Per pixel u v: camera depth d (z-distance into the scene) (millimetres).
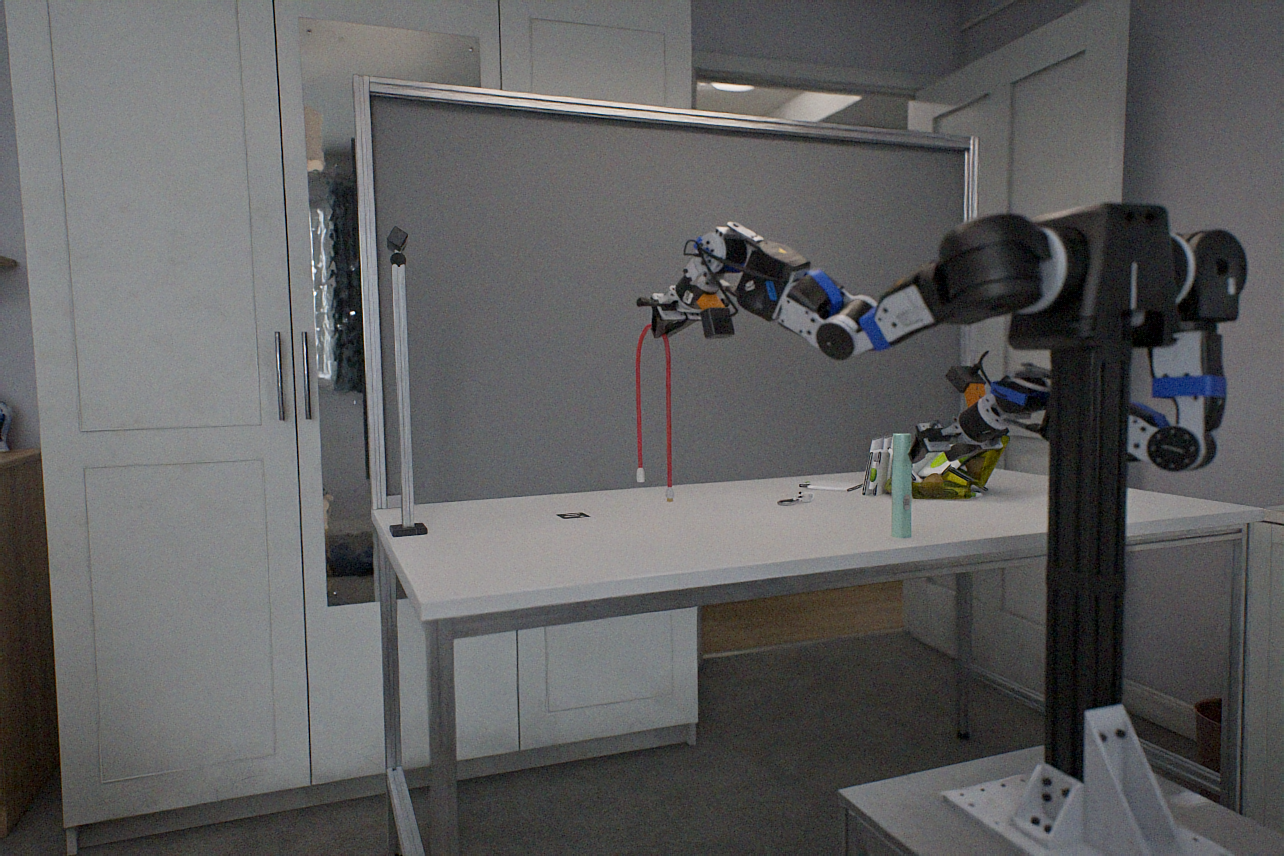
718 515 1695
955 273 983
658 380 2074
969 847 1073
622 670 2327
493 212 1903
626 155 2006
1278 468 2195
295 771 2079
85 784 1941
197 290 1940
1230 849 1070
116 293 1891
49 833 2053
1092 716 1057
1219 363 1094
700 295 1290
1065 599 1075
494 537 1516
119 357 1902
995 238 951
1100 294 980
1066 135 2516
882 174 2267
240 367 1978
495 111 1890
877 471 1885
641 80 2230
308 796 2136
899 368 2330
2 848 1997
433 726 1143
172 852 1956
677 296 1311
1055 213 1043
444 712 1154
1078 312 987
